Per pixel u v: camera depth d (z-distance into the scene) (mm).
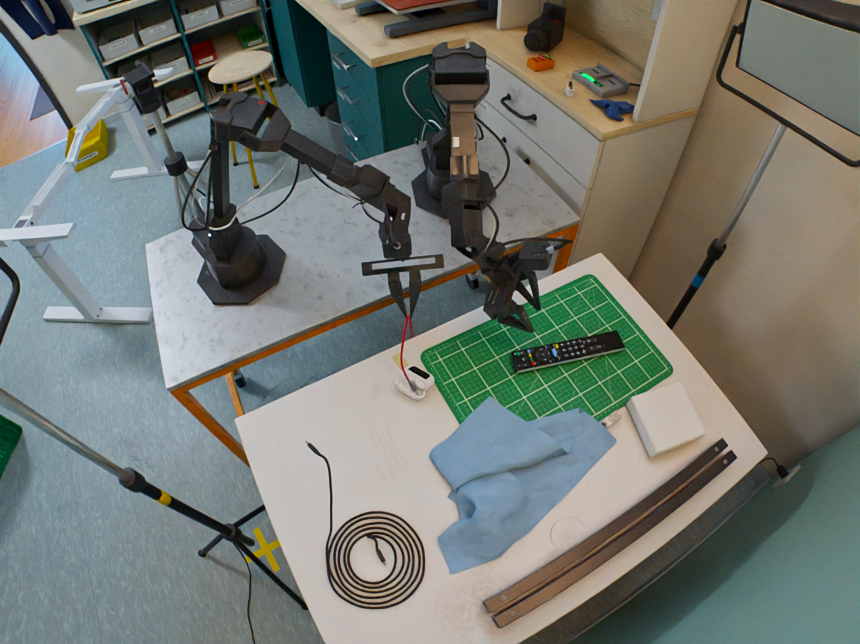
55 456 1562
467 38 1376
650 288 1723
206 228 890
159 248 1117
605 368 944
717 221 1299
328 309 1002
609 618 1180
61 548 1364
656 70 973
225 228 922
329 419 894
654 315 1018
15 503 1444
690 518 770
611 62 1288
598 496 804
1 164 2772
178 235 1140
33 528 1396
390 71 1461
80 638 1205
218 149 761
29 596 1267
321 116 2750
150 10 2501
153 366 1802
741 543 957
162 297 1028
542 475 828
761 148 1044
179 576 1352
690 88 1082
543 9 1276
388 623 692
